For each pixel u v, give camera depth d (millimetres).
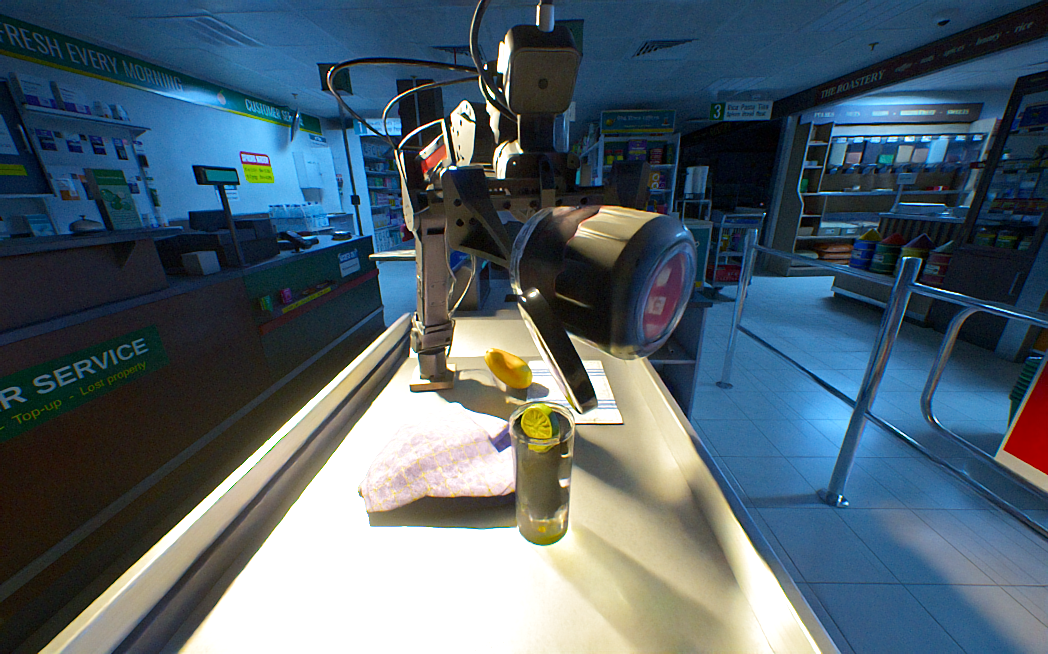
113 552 1295
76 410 1187
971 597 1144
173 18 2510
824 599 1145
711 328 3362
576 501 504
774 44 3163
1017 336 2594
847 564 1249
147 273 1432
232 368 1793
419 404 741
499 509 493
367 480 521
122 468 1317
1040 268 2473
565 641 348
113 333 1292
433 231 638
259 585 402
